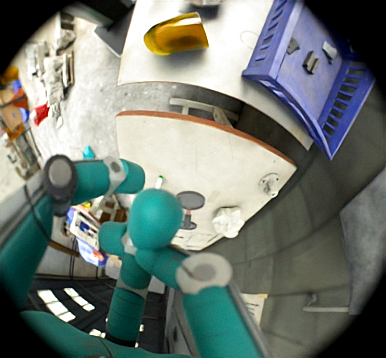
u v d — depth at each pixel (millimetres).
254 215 521
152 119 220
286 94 68
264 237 394
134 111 224
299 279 104
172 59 110
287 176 294
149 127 235
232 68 115
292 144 300
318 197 160
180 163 309
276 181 310
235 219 372
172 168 324
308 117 67
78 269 3779
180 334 469
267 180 313
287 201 317
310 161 206
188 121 222
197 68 127
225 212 383
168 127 235
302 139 180
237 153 268
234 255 573
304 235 182
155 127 235
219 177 334
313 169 192
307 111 60
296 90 87
